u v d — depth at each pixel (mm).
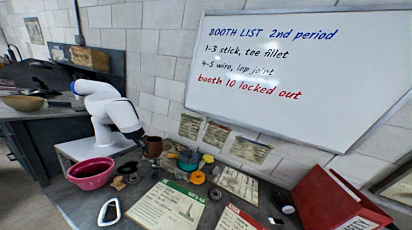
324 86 527
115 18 945
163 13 761
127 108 370
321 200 489
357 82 482
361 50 454
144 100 1075
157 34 824
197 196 544
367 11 423
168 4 731
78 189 461
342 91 508
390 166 519
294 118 611
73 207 401
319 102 550
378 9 409
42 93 1032
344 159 580
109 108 340
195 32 711
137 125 419
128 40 952
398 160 506
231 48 642
